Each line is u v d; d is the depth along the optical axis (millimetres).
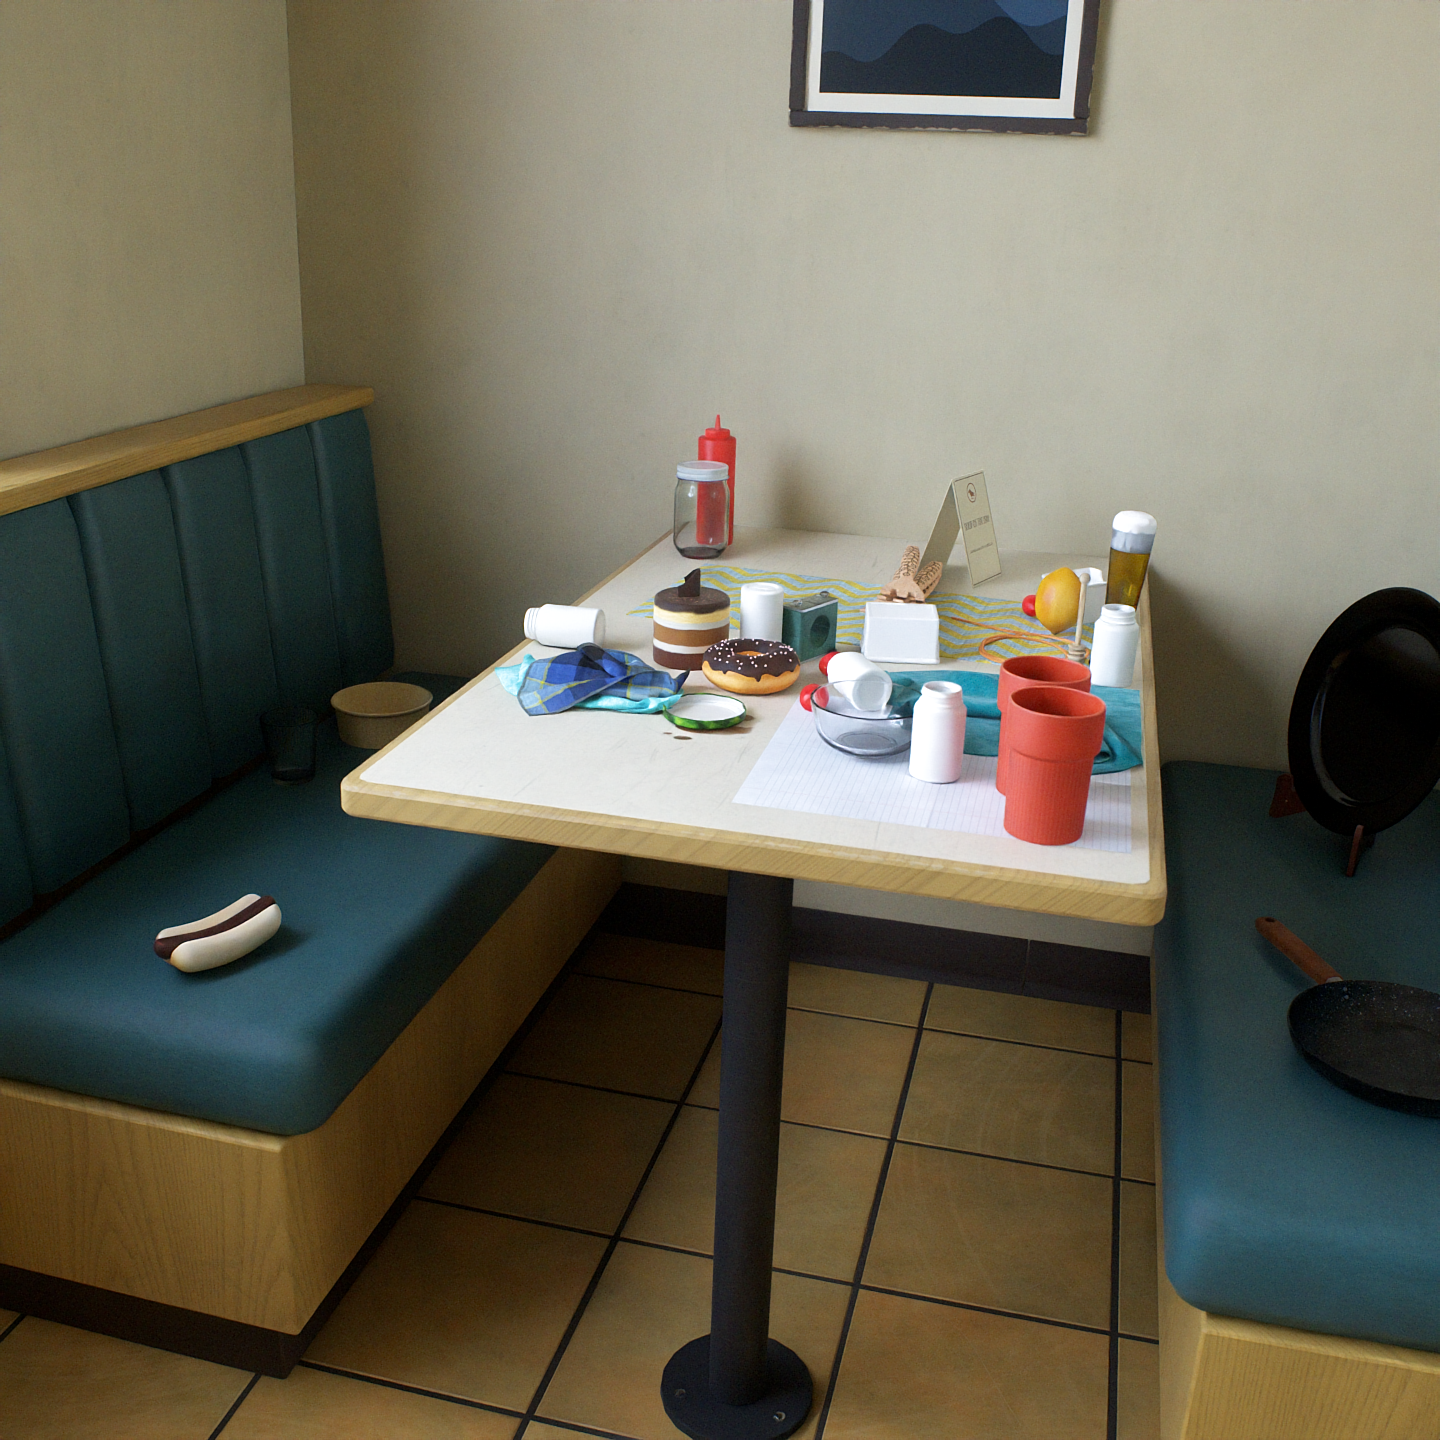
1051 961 2473
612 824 1282
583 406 2371
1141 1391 1676
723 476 2113
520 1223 1921
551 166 2260
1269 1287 1273
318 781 2087
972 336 2188
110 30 1891
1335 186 2003
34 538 1678
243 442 2082
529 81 2227
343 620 2385
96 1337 1701
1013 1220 1954
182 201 2089
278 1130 1503
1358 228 2013
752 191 2199
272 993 1552
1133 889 1188
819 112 2118
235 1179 1528
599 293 2306
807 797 1341
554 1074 2242
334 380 2463
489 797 1320
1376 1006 1565
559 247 2298
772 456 2321
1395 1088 1433
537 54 2211
